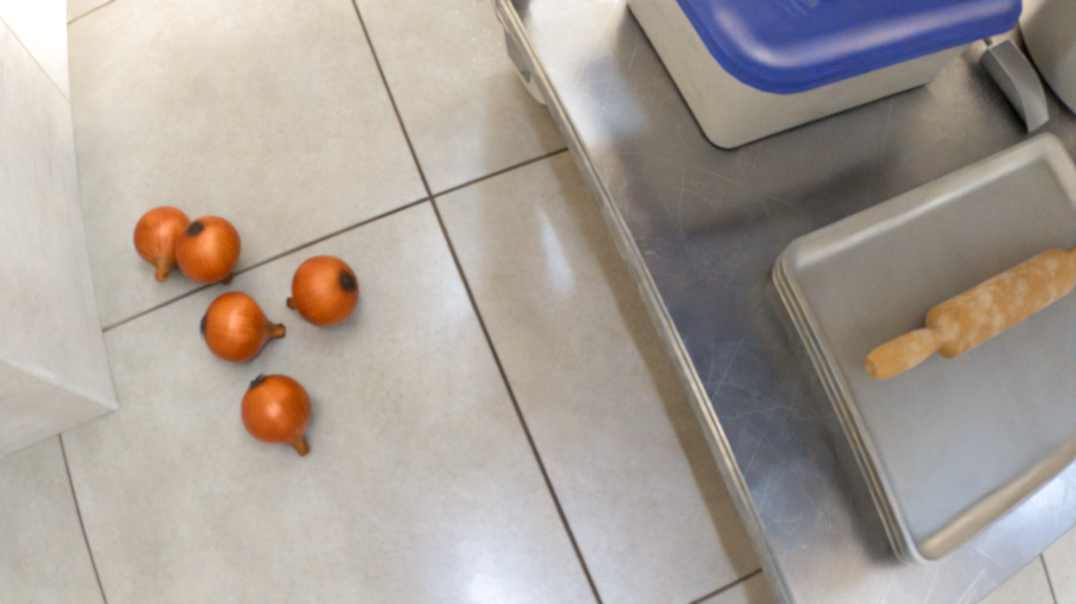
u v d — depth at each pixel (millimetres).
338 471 772
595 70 715
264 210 861
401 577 740
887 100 717
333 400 795
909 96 720
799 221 671
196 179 874
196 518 751
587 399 800
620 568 746
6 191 648
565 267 845
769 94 577
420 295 832
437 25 945
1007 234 640
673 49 670
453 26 944
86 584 720
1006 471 569
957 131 709
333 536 751
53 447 767
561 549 752
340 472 772
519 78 920
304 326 819
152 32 947
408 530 755
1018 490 555
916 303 616
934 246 634
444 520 759
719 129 659
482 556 748
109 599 717
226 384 797
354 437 783
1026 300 571
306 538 749
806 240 610
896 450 576
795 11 550
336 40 937
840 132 702
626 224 666
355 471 773
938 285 622
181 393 793
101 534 739
